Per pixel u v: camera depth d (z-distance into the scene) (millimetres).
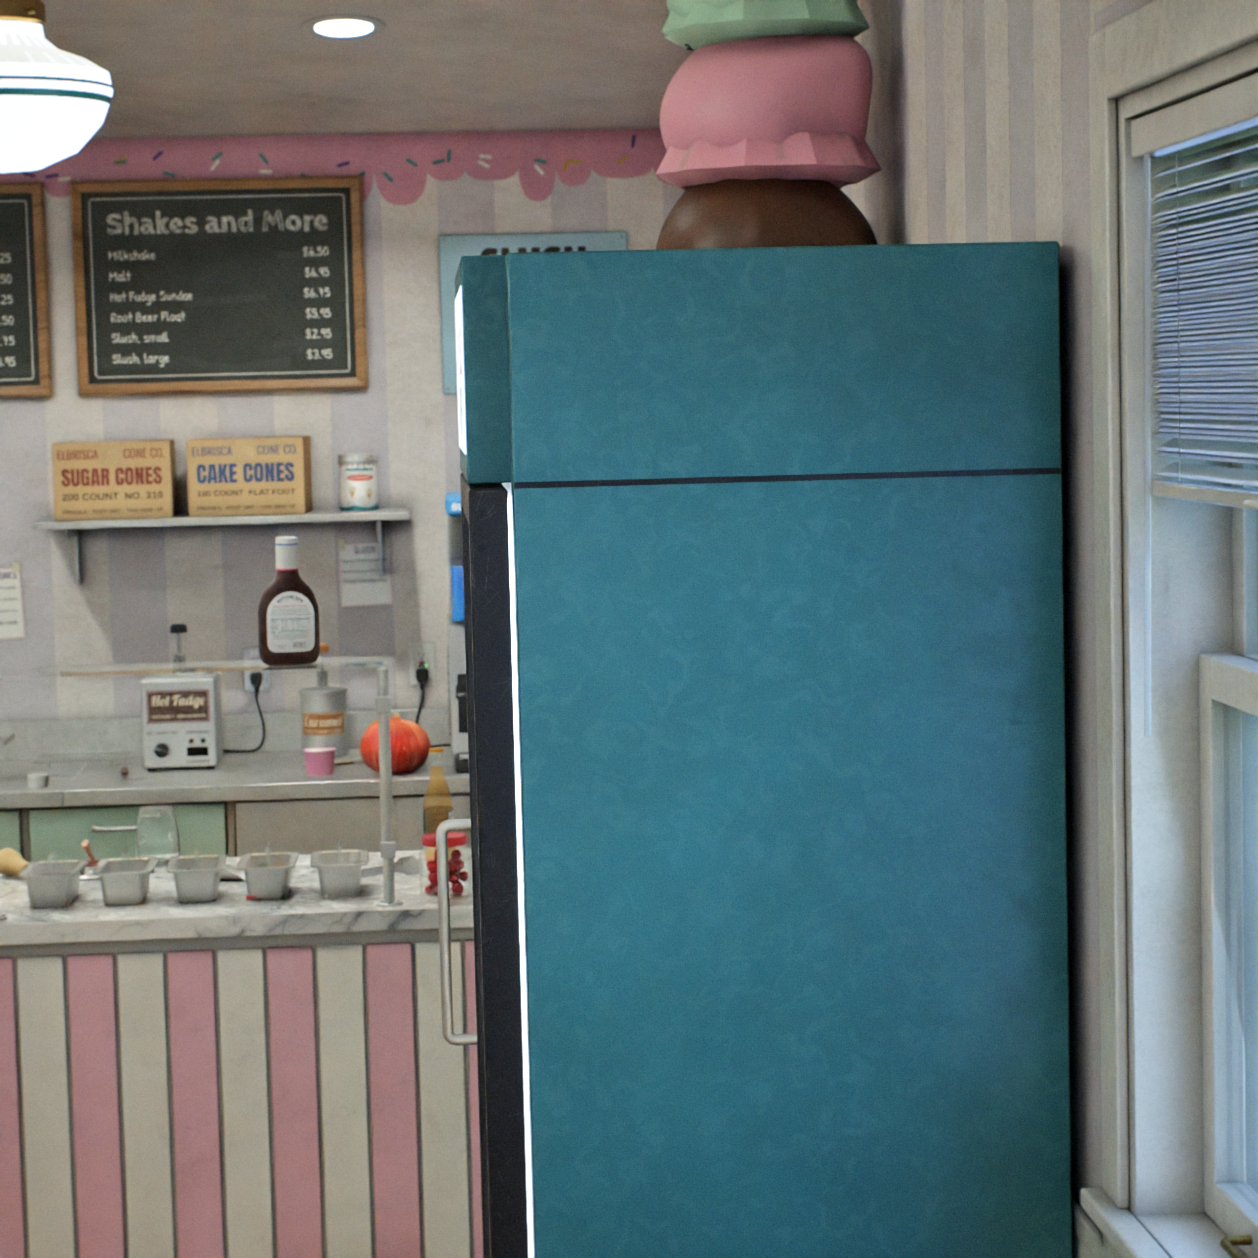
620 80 7239
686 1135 3361
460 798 7197
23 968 5351
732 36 4405
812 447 3310
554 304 3277
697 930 3344
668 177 4482
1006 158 3682
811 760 3338
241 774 7317
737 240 4365
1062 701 3353
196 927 5329
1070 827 3429
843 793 3343
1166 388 3047
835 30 4419
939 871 3358
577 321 3280
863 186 4864
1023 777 3357
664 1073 3354
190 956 5371
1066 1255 3405
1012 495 3330
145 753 7412
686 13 4434
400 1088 5418
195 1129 5396
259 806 7163
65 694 7744
